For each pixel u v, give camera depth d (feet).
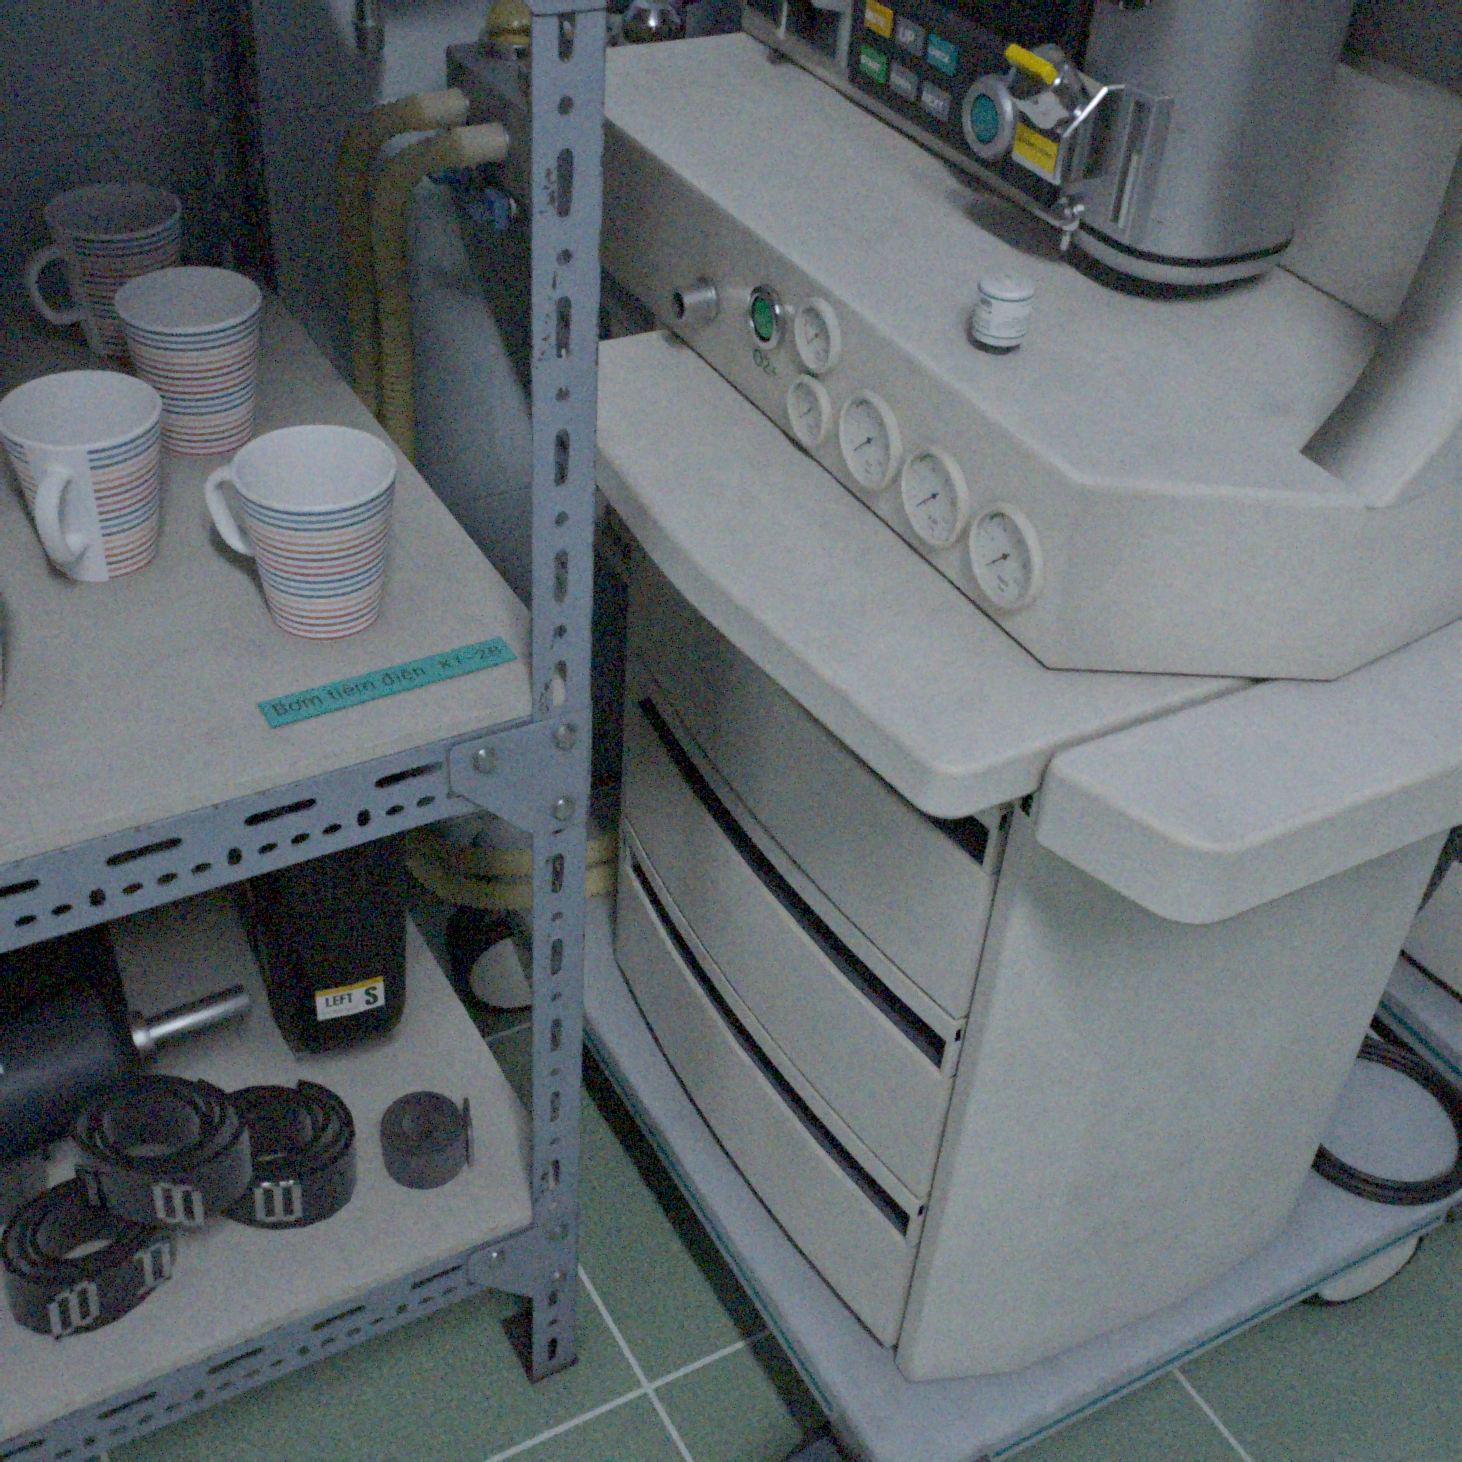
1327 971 3.847
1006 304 3.106
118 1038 4.201
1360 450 2.923
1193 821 2.806
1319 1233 4.694
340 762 3.317
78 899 3.198
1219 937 3.545
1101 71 3.227
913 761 2.910
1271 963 3.694
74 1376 4.027
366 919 4.327
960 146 3.761
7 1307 4.148
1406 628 3.166
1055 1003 3.500
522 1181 4.513
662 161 3.796
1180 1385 5.010
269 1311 4.185
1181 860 2.799
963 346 3.210
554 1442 4.756
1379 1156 4.904
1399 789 2.926
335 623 3.528
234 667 3.478
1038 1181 3.852
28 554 3.723
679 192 3.759
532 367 3.028
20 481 3.543
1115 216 3.283
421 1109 4.507
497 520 5.927
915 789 2.930
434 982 5.008
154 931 5.086
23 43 4.390
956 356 3.178
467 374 5.550
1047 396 3.085
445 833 6.545
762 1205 4.645
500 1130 4.630
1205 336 3.306
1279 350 3.281
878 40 3.905
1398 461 2.876
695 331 3.860
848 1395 4.245
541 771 3.570
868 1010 3.837
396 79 4.906
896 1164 3.954
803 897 3.920
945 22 3.697
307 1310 4.216
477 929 5.683
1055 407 3.057
